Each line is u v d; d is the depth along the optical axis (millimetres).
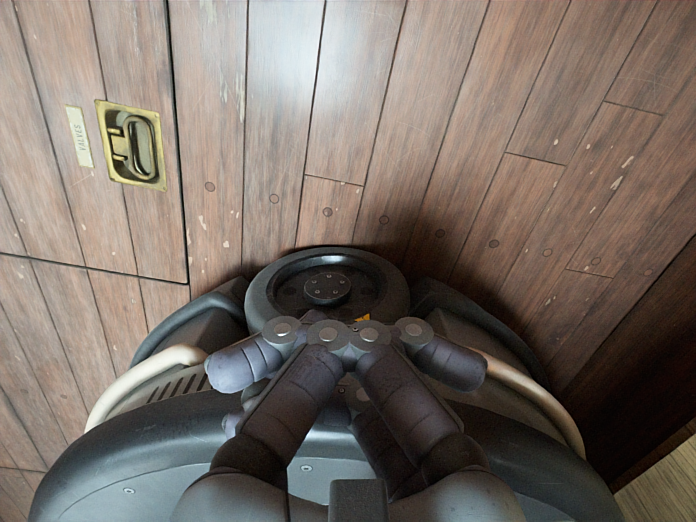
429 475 110
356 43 308
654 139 347
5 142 364
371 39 306
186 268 449
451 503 92
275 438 112
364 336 152
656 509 333
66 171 380
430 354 150
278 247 427
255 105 338
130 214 407
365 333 153
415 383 131
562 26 298
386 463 150
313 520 85
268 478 105
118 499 243
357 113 340
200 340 309
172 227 415
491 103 332
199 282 460
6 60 322
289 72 322
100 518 262
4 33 310
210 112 343
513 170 368
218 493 90
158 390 273
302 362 137
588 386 512
